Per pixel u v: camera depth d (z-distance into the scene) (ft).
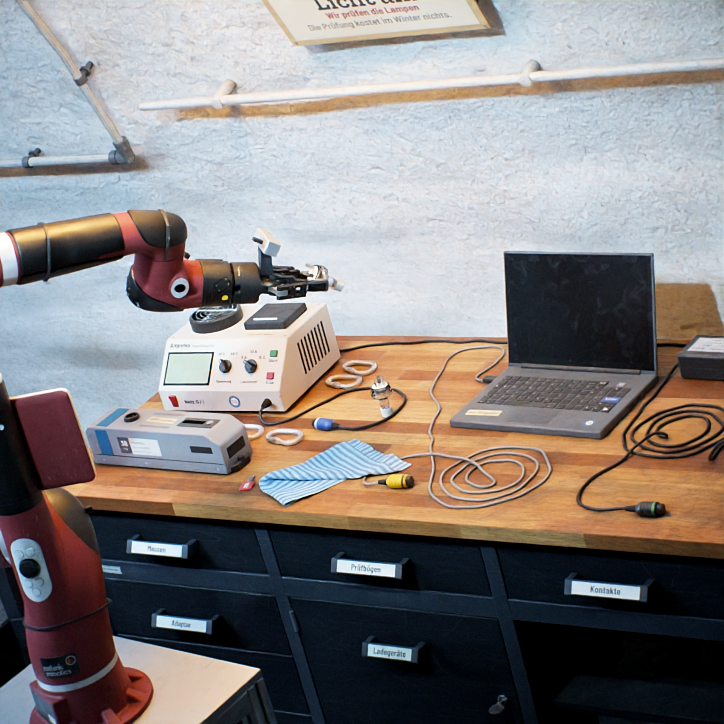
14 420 9.647
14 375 15.844
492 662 11.046
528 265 11.951
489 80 11.375
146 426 12.100
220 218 13.726
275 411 12.547
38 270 10.258
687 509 10.084
